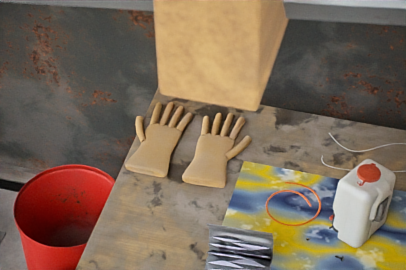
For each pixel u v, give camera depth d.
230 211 2.488
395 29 2.673
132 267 2.378
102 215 2.487
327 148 2.630
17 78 3.207
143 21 2.893
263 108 2.735
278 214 2.479
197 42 0.384
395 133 2.663
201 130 2.682
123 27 2.930
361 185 2.291
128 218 2.479
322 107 2.942
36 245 2.926
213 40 0.381
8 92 3.266
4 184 3.625
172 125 2.671
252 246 2.337
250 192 2.530
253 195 2.523
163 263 2.384
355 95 2.875
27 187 3.081
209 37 0.380
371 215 2.327
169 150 2.612
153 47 2.954
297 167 2.586
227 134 2.654
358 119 2.937
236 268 2.338
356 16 0.416
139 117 2.692
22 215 3.087
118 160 3.358
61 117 3.283
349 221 2.351
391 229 2.442
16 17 3.018
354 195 2.298
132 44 2.968
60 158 3.433
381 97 2.854
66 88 3.179
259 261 2.340
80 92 3.174
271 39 0.403
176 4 0.373
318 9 0.415
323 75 2.854
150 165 2.572
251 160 2.605
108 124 3.245
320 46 2.783
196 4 0.371
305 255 2.392
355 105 2.902
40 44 3.071
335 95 2.895
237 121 2.680
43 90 3.214
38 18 2.996
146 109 3.148
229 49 0.382
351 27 2.708
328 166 2.586
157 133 2.646
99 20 2.936
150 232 2.448
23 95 3.257
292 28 2.765
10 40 3.094
